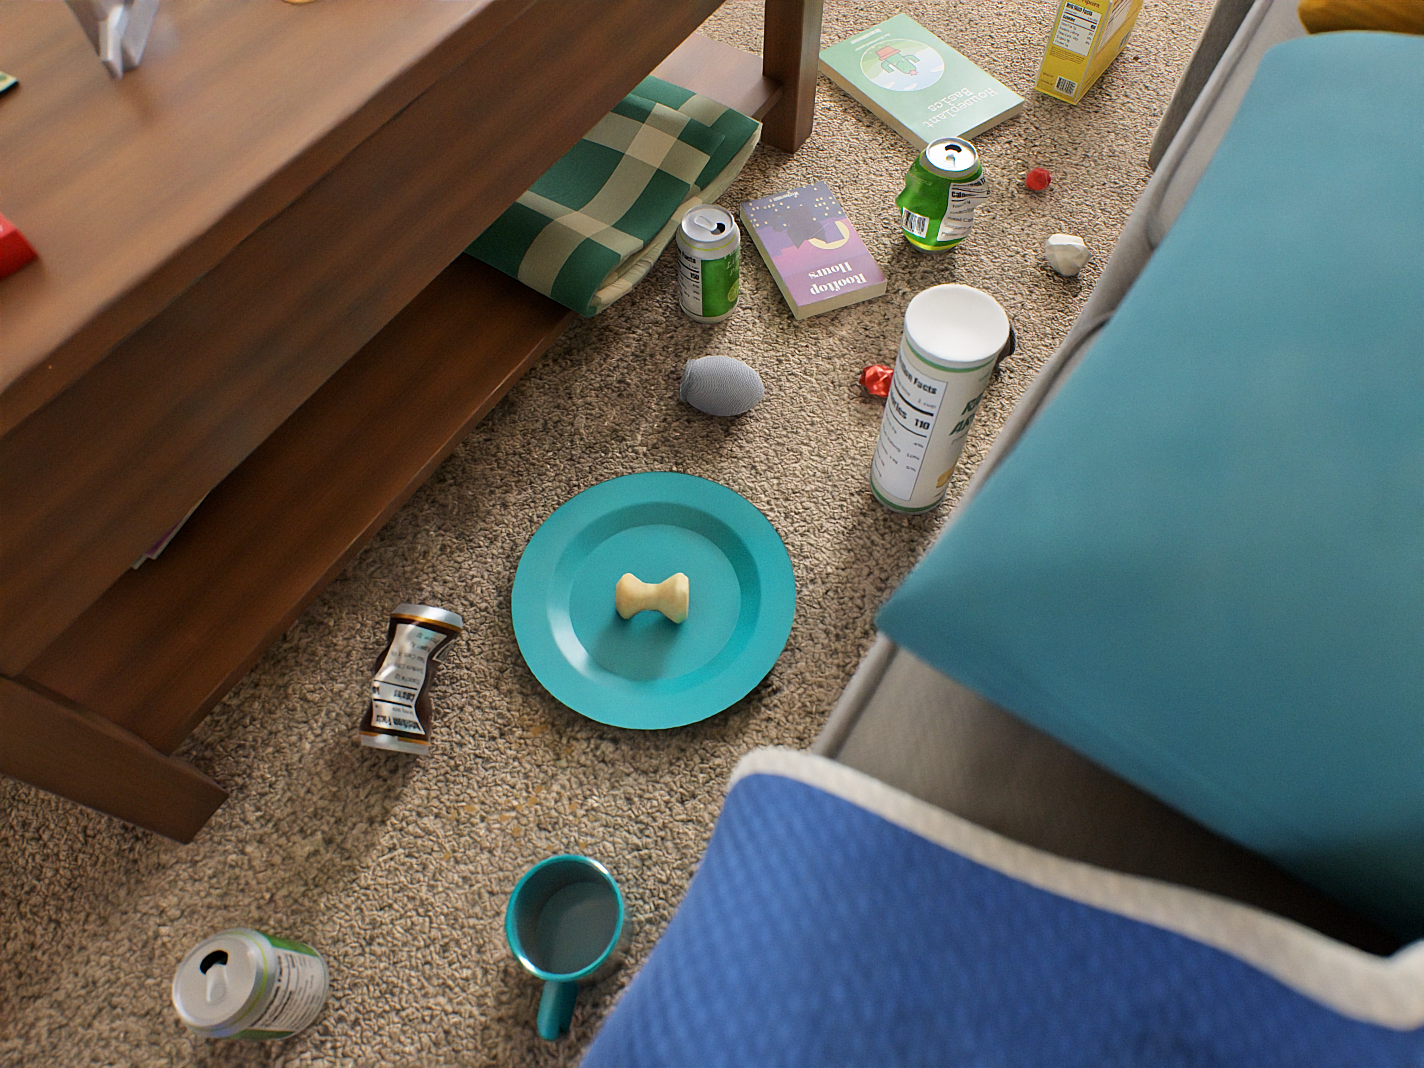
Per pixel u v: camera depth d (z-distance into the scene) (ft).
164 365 1.762
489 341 2.963
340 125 1.729
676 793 2.550
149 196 1.624
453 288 3.079
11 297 1.512
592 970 2.050
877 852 1.056
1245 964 0.839
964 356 2.315
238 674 2.452
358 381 2.893
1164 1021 0.902
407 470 2.725
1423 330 0.919
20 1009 2.317
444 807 2.543
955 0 4.333
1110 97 3.969
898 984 0.995
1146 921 0.943
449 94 2.059
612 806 2.536
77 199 1.624
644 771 2.582
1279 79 1.381
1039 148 3.818
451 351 2.946
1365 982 0.703
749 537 2.883
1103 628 0.889
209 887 2.452
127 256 1.553
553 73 2.325
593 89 2.495
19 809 2.562
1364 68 1.270
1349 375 0.911
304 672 2.745
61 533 1.743
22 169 1.666
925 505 2.934
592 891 2.411
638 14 2.510
